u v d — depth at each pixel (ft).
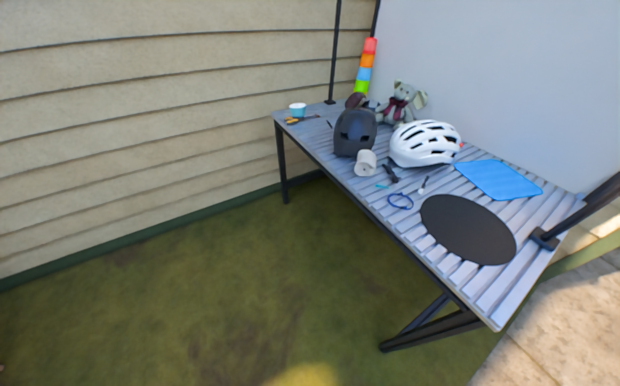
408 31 3.057
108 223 3.763
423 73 3.096
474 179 2.217
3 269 3.171
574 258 2.784
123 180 3.423
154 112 3.052
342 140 2.351
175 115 3.226
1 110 2.134
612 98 1.625
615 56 1.528
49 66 2.153
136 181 3.546
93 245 3.835
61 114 2.466
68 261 3.780
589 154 1.872
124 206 3.712
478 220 1.761
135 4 2.231
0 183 2.520
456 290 1.353
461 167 2.390
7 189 2.597
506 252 1.514
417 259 1.663
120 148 3.108
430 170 2.340
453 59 2.669
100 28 2.190
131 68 2.569
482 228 1.693
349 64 4.286
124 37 2.369
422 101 2.948
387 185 2.134
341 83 4.510
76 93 2.439
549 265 3.107
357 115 2.272
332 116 3.525
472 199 1.979
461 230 1.675
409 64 3.241
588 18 1.583
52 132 2.538
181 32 2.599
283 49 3.419
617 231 2.313
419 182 2.167
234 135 3.980
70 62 2.233
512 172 2.338
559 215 1.827
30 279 3.566
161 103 3.001
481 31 2.298
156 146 3.369
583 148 1.897
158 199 3.988
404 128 2.258
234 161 4.350
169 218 4.399
